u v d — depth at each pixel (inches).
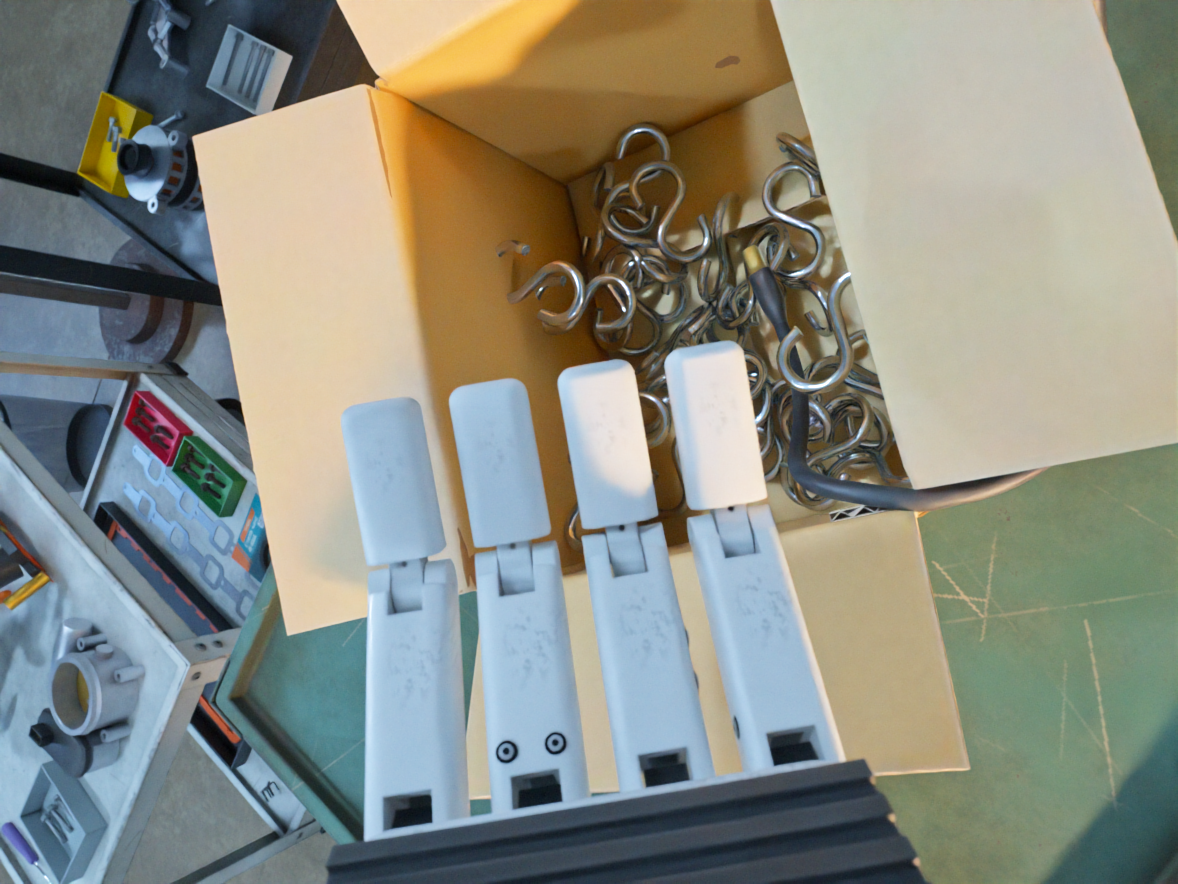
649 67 14.25
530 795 5.18
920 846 14.84
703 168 16.58
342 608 12.17
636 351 17.23
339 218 12.52
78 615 42.47
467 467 5.89
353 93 12.65
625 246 16.25
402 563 6.04
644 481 5.90
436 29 12.10
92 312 83.29
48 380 86.91
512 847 4.25
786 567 5.73
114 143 64.82
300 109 12.80
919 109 8.57
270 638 22.80
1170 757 13.08
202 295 57.36
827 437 14.51
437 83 13.31
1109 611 13.52
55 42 87.48
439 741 5.25
